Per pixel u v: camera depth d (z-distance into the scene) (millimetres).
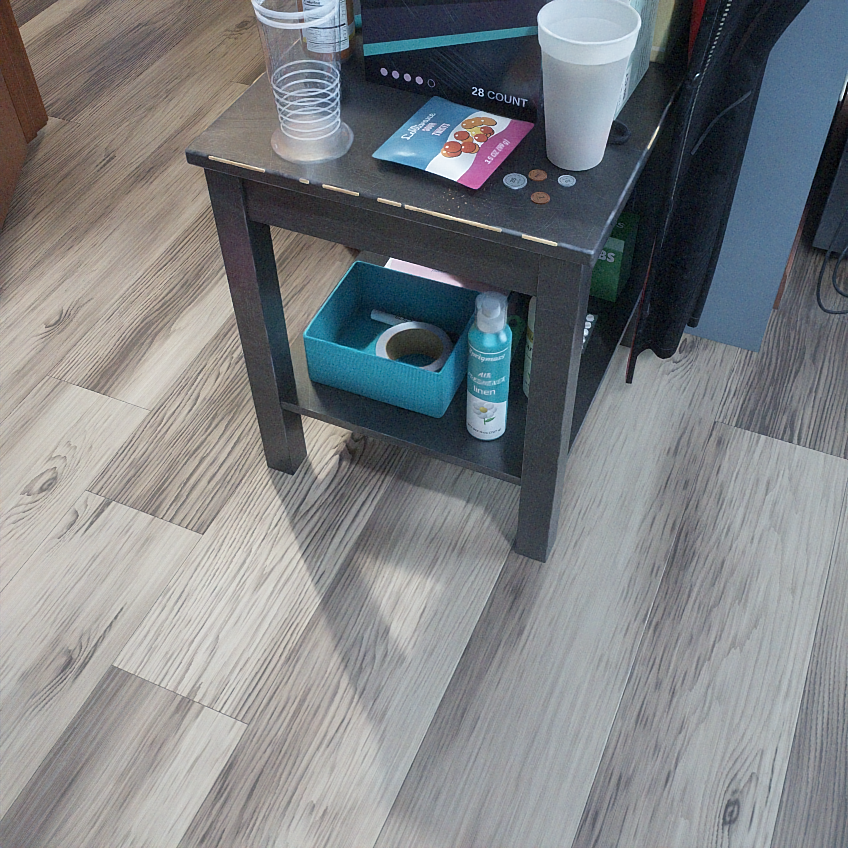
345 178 1038
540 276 1014
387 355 1344
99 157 2047
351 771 1184
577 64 934
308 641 1300
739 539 1391
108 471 1496
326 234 1107
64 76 2266
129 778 1184
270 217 1125
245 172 1066
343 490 1463
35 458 1516
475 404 1263
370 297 1466
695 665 1266
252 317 1256
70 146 2076
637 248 1500
